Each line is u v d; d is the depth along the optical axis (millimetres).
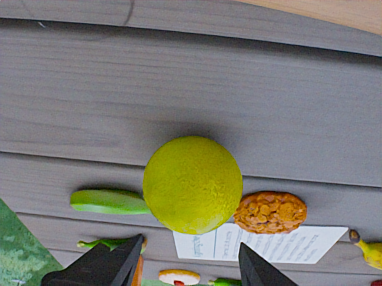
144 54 205
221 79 218
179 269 601
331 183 330
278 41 192
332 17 145
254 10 176
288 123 250
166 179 227
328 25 180
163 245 496
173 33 204
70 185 356
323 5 139
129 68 215
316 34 186
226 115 247
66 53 207
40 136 284
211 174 225
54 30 198
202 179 223
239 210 351
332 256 498
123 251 166
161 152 240
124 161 308
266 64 206
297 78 213
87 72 220
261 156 288
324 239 434
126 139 280
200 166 225
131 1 176
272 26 184
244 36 191
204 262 555
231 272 598
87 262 253
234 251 492
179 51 202
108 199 337
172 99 237
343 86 216
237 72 213
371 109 232
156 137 275
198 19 183
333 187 329
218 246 477
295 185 328
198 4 176
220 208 230
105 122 263
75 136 281
